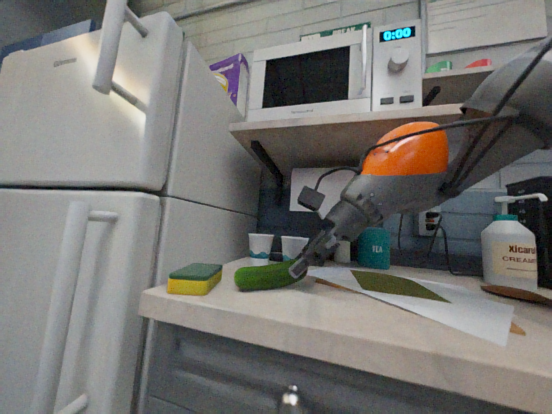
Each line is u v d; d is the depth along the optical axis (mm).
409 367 190
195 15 1181
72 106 383
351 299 317
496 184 692
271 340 228
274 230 884
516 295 380
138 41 355
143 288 327
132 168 320
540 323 273
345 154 613
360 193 320
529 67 207
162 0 1276
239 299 282
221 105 541
